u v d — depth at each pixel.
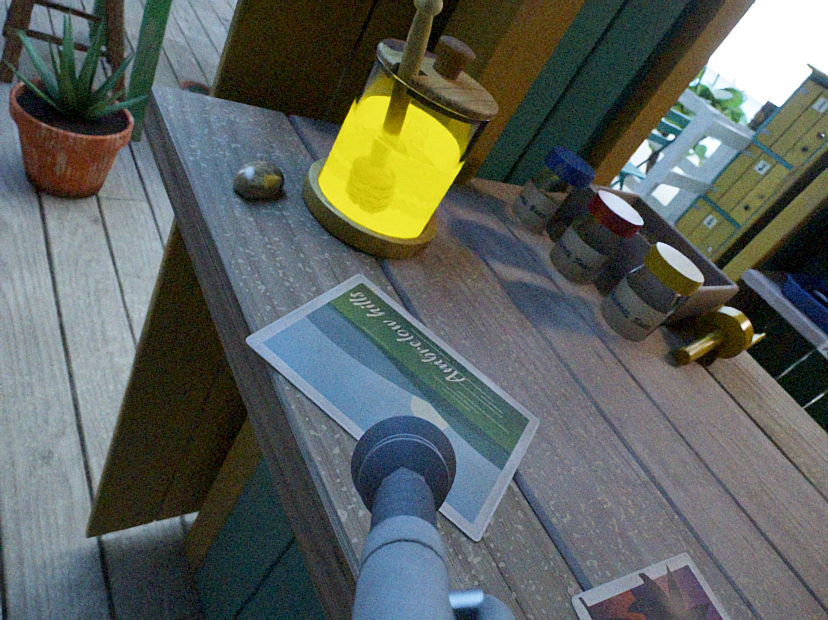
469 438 0.297
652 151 5.231
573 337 0.437
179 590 0.985
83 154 1.434
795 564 0.361
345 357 0.295
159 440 0.828
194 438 0.870
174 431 0.829
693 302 0.536
